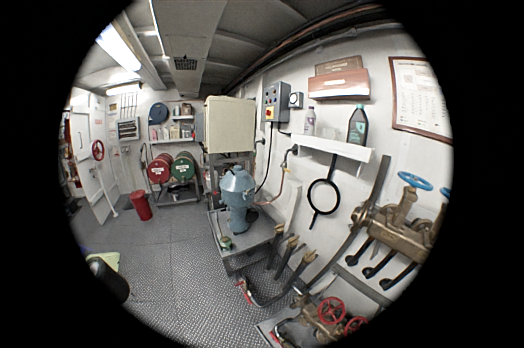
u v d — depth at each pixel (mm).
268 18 475
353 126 342
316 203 640
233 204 746
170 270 638
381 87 260
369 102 328
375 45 200
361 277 289
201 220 1413
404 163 224
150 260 640
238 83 1365
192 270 719
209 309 404
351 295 284
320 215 608
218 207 1198
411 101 157
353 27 205
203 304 433
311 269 626
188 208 1602
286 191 882
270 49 750
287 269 824
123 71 614
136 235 832
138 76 879
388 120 270
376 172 340
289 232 865
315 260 607
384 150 303
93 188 632
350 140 360
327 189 573
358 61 285
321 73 467
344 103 437
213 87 1971
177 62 625
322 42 381
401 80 166
